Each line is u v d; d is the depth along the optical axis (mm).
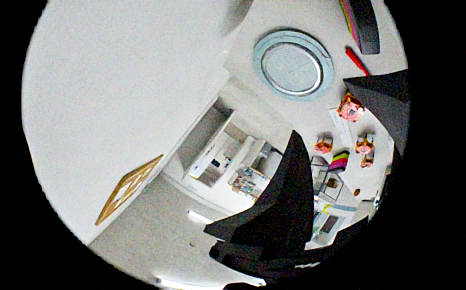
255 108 2174
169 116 369
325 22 77
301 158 56
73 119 56
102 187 155
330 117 165
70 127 54
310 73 141
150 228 856
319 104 169
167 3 85
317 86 143
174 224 1269
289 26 116
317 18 81
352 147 148
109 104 103
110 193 218
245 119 2888
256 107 2123
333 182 1534
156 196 1804
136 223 779
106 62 72
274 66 180
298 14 95
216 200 2868
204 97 811
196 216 1868
